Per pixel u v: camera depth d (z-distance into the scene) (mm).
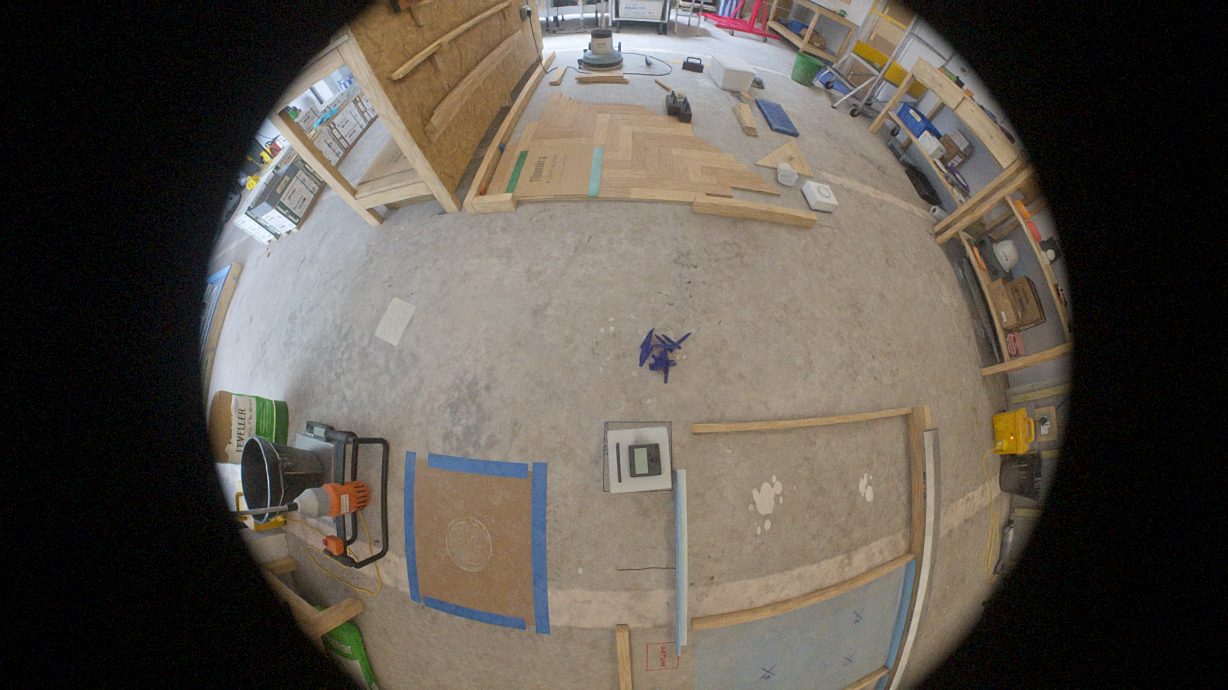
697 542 706
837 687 491
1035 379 724
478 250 955
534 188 1036
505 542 670
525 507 707
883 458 797
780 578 671
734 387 851
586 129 1188
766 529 721
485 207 976
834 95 1765
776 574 676
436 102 663
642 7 1613
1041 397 620
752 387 854
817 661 552
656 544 700
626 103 1317
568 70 1477
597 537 698
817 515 736
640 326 895
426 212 1012
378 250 944
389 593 557
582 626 606
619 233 1005
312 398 729
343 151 1159
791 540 711
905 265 1095
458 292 899
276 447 447
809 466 784
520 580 637
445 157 815
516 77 1207
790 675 539
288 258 924
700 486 756
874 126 1508
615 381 837
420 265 927
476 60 788
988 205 755
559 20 2107
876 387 879
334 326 827
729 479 766
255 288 852
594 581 656
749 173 1147
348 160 1182
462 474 719
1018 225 733
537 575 647
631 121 1228
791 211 1019
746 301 948
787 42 2392
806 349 906
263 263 910
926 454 708
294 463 491
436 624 550
